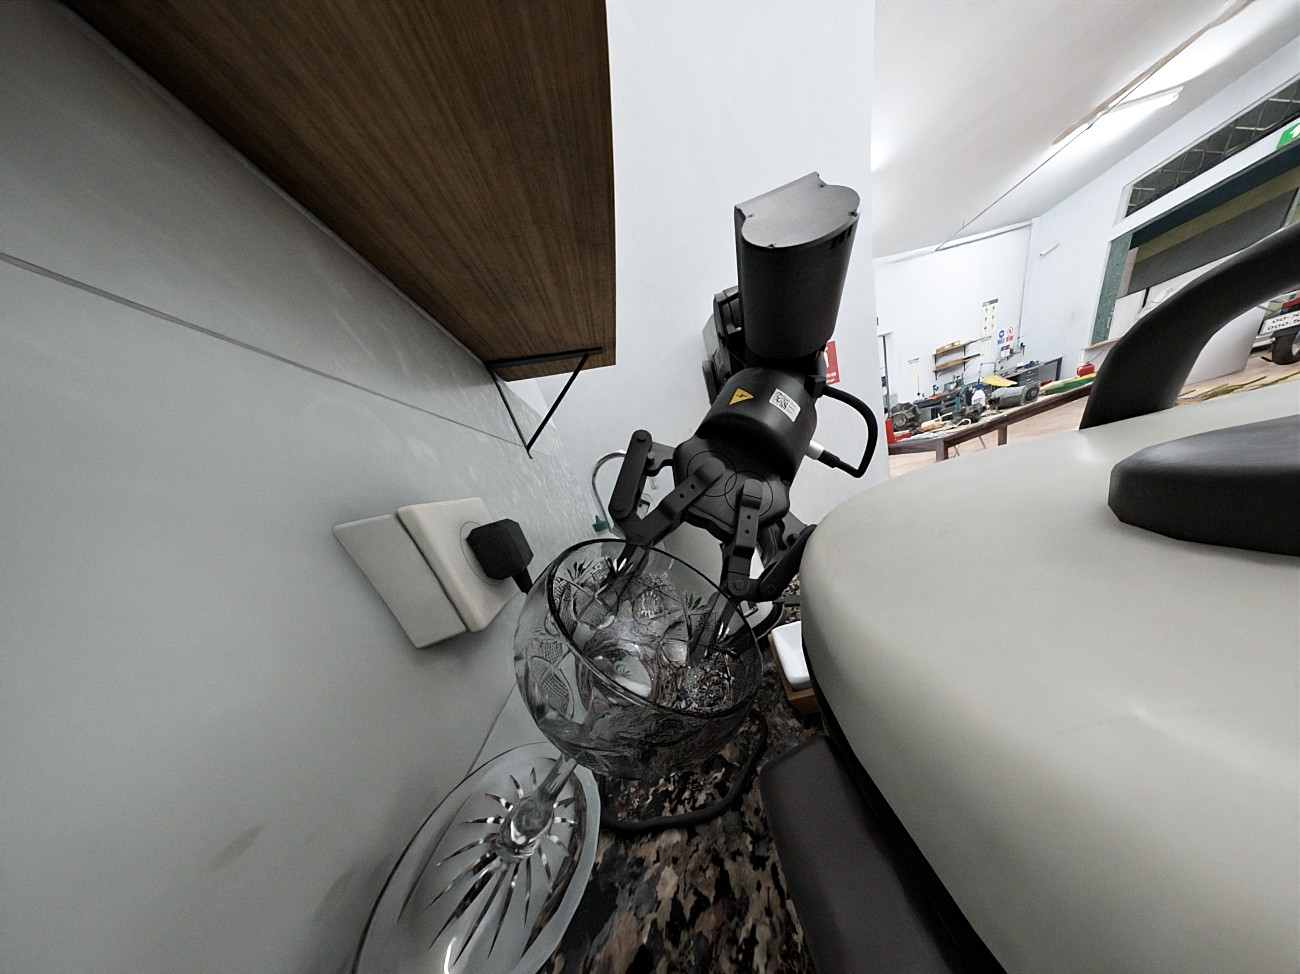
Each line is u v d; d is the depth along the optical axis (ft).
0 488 0.332
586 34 0.689
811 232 0.463
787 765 0.236
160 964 0.322
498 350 1.656
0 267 0.400
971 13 8.420
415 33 0.656
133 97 0.628
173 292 0.504
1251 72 16.288
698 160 3.902
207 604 0.384
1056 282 20.671
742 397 0.562
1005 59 9.836
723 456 0.598
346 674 0.468
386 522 0.539
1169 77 14.023
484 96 0.731
